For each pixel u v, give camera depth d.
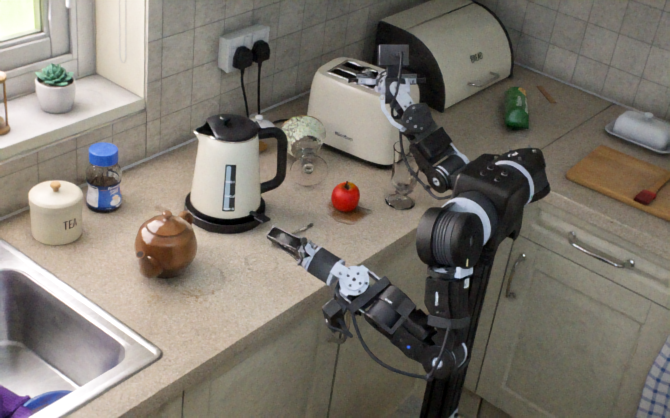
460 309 1.810
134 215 2.232
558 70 3.102
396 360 2.674
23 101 2.272
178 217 2.050
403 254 2.429
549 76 3.126
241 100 2.627
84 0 2.318
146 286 2.026
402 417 2.428
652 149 2.759
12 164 2.122
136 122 2.355
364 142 2.508
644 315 2.543
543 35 3.093
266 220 2.203
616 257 2.535
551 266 2.669
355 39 2.923
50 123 2.205
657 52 2.886
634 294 2.539
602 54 2.993
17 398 1.960
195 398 1.966
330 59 2.867
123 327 1.908
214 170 2.156
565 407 2.810
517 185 1.874
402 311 1.865
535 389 2.856
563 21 3.035
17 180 2.151
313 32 2.748
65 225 2.087
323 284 2.099
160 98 2.384
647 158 2.744
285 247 1.964
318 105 2.541
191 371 1.838
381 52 2.219
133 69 2.339
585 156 2.714
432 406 2.183
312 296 2.075
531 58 3.146
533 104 2.951
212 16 2.405
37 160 2.170
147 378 1.806
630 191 2.544
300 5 2.653
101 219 2.205
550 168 2.636
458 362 1.842
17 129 2.166
